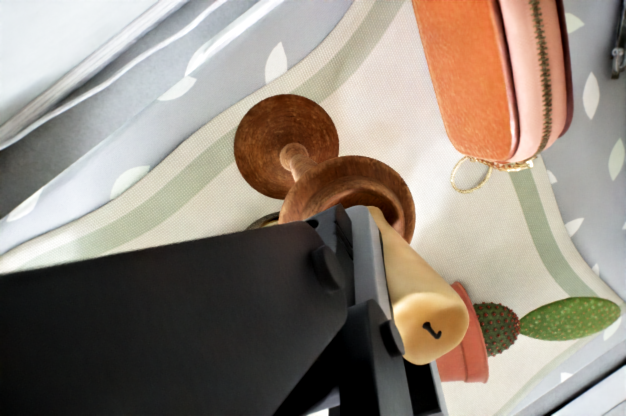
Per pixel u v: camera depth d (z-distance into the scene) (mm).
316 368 52
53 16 555
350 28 239
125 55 1008
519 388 353
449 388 340
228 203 259
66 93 971
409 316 79
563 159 291
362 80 250
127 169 244
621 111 287
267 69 239
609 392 1573
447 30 208
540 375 352
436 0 207
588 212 309
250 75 239
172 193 250
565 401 1652
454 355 258
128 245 257
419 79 256
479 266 307
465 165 279
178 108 238
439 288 78
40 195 242
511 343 281
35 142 1035
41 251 249
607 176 302
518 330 280
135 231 255
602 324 280
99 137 1056
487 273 310
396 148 267
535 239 307
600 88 279
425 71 255
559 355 348
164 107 237
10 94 740
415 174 275
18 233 245
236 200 260
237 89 240
